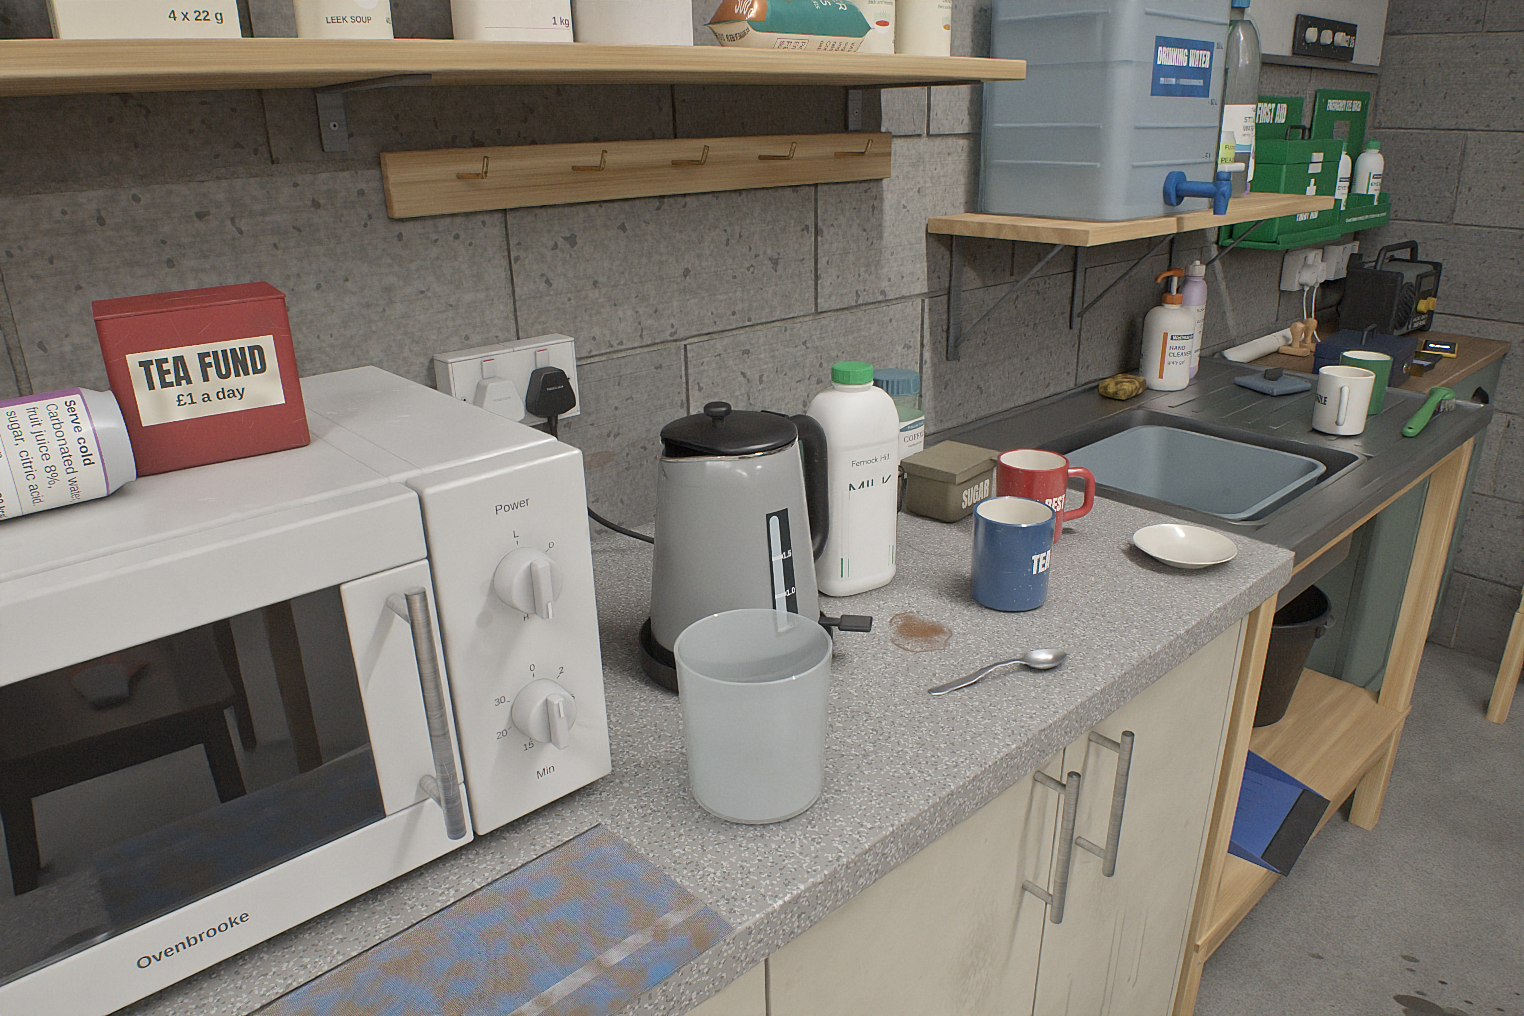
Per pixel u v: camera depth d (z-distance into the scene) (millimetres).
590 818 726
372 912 639
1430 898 1843
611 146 1070
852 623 911
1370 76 2445
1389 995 1638
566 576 677
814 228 1335
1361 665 2247
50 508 563
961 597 1047
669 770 779
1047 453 1186
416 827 648
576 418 1159
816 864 676
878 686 887
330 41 672
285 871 593
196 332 612
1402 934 1763
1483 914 1796
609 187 1081
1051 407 1768
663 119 1129
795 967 745
